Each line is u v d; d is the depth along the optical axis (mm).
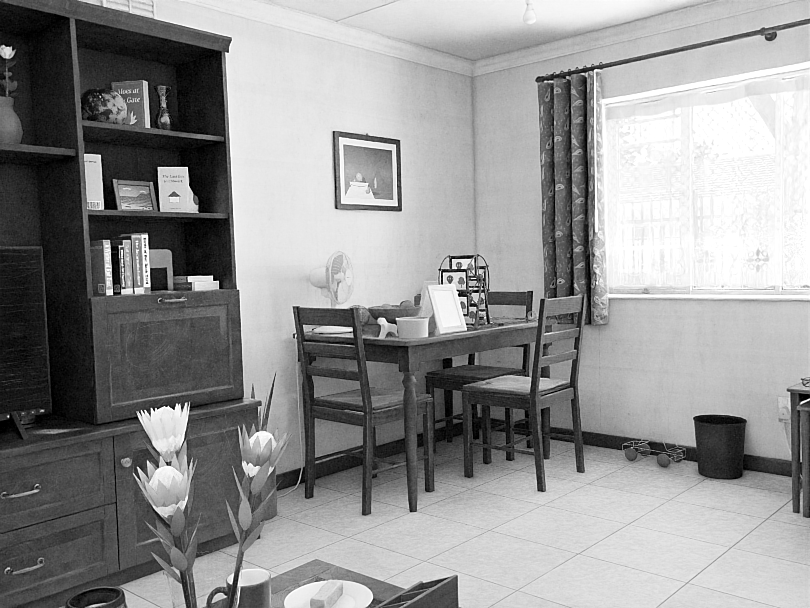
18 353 2563
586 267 4287
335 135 3986
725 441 3714
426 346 3422
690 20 3932
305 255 3877
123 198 2960
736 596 2485
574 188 4203
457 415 4555
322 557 2895
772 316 3776
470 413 3868
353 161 4099
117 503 2642
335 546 3002
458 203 4786
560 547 2925
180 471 1114
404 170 4412
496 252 4827
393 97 4333
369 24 3981
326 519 3318
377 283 4266
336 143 3992
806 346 3686
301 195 3851
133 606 2541
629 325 4269
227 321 3067
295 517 3358
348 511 3414
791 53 3649
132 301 2761
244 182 3596
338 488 3764
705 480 3731
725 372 3942
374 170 4218
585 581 2618
